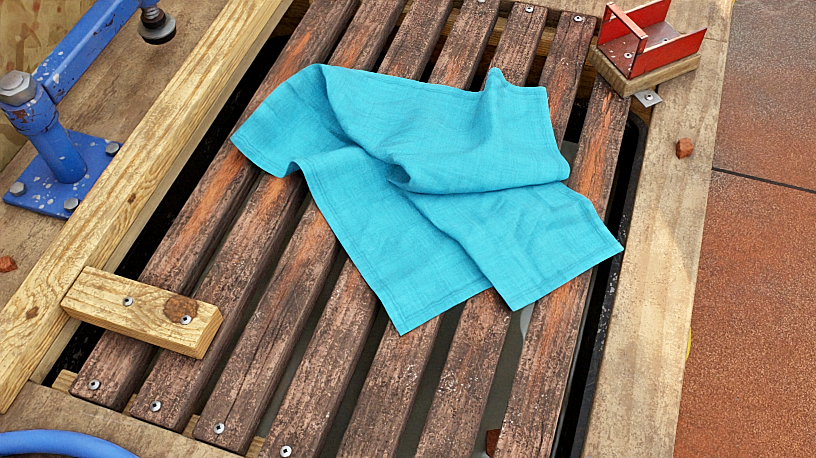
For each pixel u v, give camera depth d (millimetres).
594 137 663
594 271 783
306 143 663
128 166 625
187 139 671
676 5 765
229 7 743
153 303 549
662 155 649
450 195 622
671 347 543
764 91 1784
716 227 1561
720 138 1700
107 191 610
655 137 661
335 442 684
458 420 515
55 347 562
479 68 873
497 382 714
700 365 1381
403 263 589
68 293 555
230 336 578
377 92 698
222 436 512
